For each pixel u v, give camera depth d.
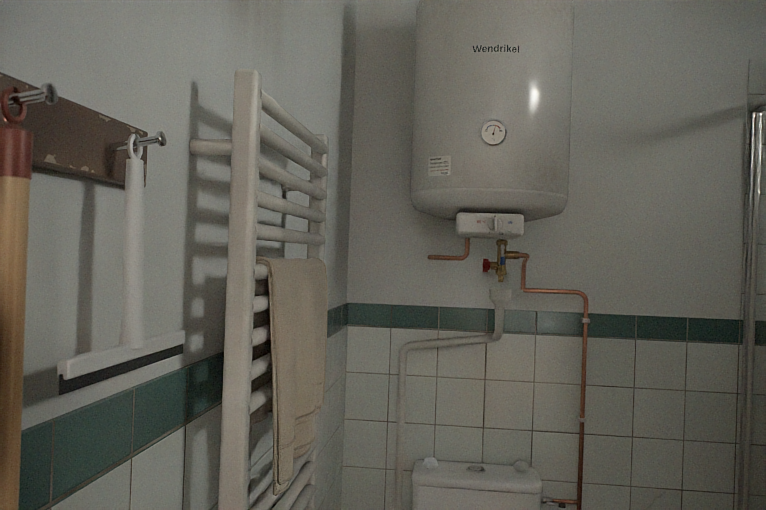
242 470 0.881
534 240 2.167
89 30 0.648
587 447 2.135
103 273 0.690
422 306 2.195
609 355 2.131
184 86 0.873
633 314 2.132
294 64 1.434
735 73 2.107
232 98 1.056
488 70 1.735
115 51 0.698
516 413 2.160
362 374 2.214
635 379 2.122
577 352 2.142
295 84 1.449
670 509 2.107
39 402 0.590
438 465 2.101
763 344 2.083
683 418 2.106
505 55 1.731
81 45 0.635
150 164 0.785
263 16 1.203
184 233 0.890
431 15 1.830
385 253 2.218
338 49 1.927
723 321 2.096
